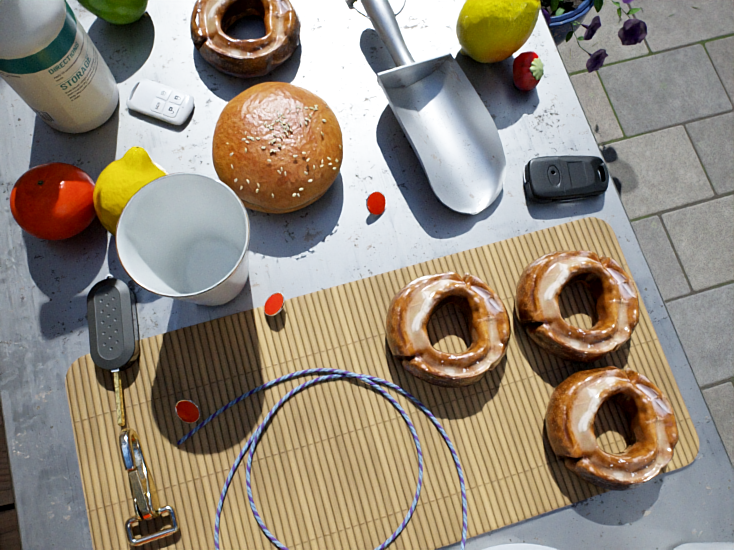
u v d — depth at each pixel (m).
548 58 0.554
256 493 0.444
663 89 1.545
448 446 0.459
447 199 0.502
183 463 0.447
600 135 1.503
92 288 0.466
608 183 0.511
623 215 0.517
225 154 0.466
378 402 0.465
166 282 0.442
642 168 1.485
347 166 0.517
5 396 0.457
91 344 0.452
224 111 0.475
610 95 1.534
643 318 0.491
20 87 0.443
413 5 0.561
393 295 0.487
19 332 0.469
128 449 0.420
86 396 0.456
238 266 0.388
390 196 0.512
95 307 0.460
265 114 0.467
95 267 0.485
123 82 0.528
